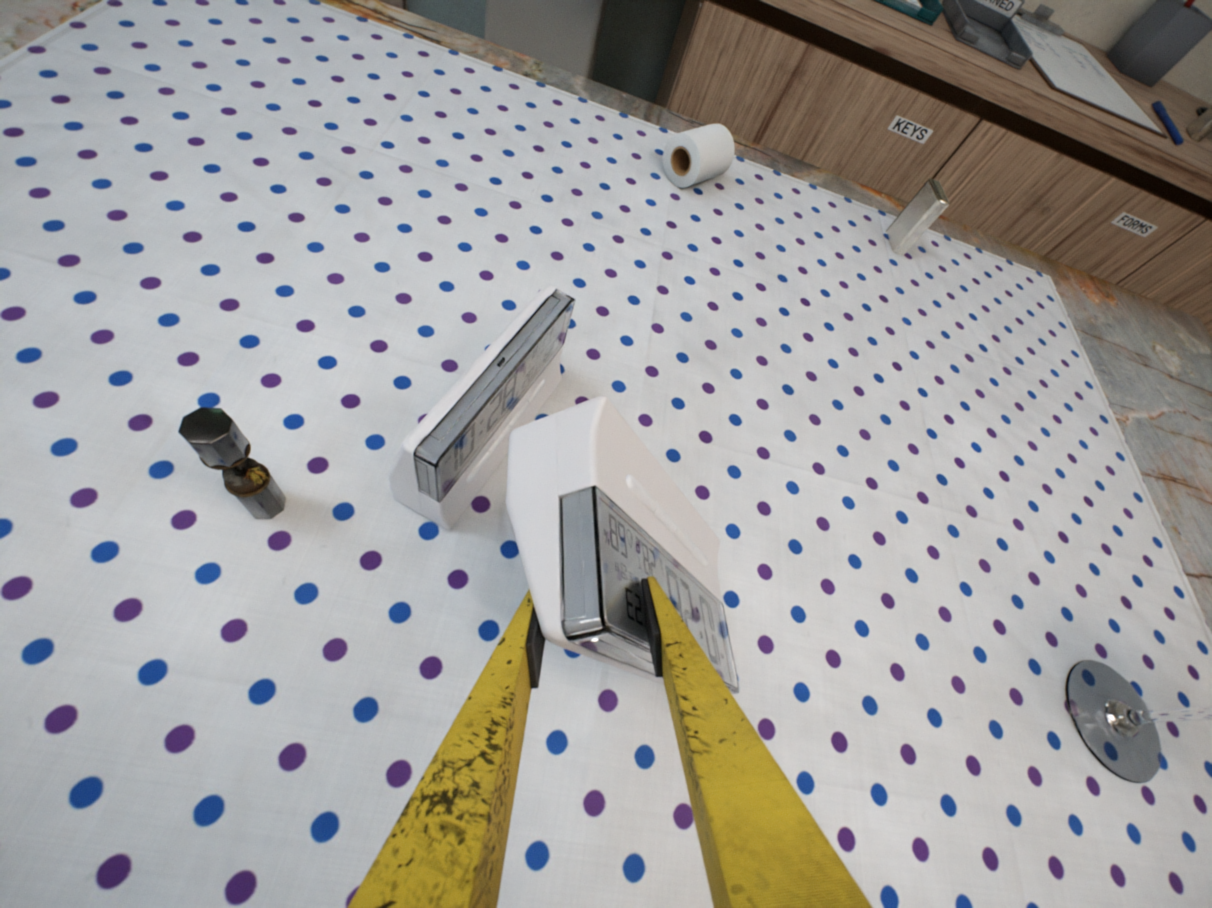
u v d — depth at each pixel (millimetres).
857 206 622
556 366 356
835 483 400
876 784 298
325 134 434
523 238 437
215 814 217
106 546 252
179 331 315
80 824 204
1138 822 331
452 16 1048
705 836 83
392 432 322
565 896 235
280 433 302
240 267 349
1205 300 926
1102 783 337
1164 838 330
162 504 268
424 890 71
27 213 325
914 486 421
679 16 1001
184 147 386
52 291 306
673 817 262
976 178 805
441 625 276
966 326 559
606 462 166
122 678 230
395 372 342
